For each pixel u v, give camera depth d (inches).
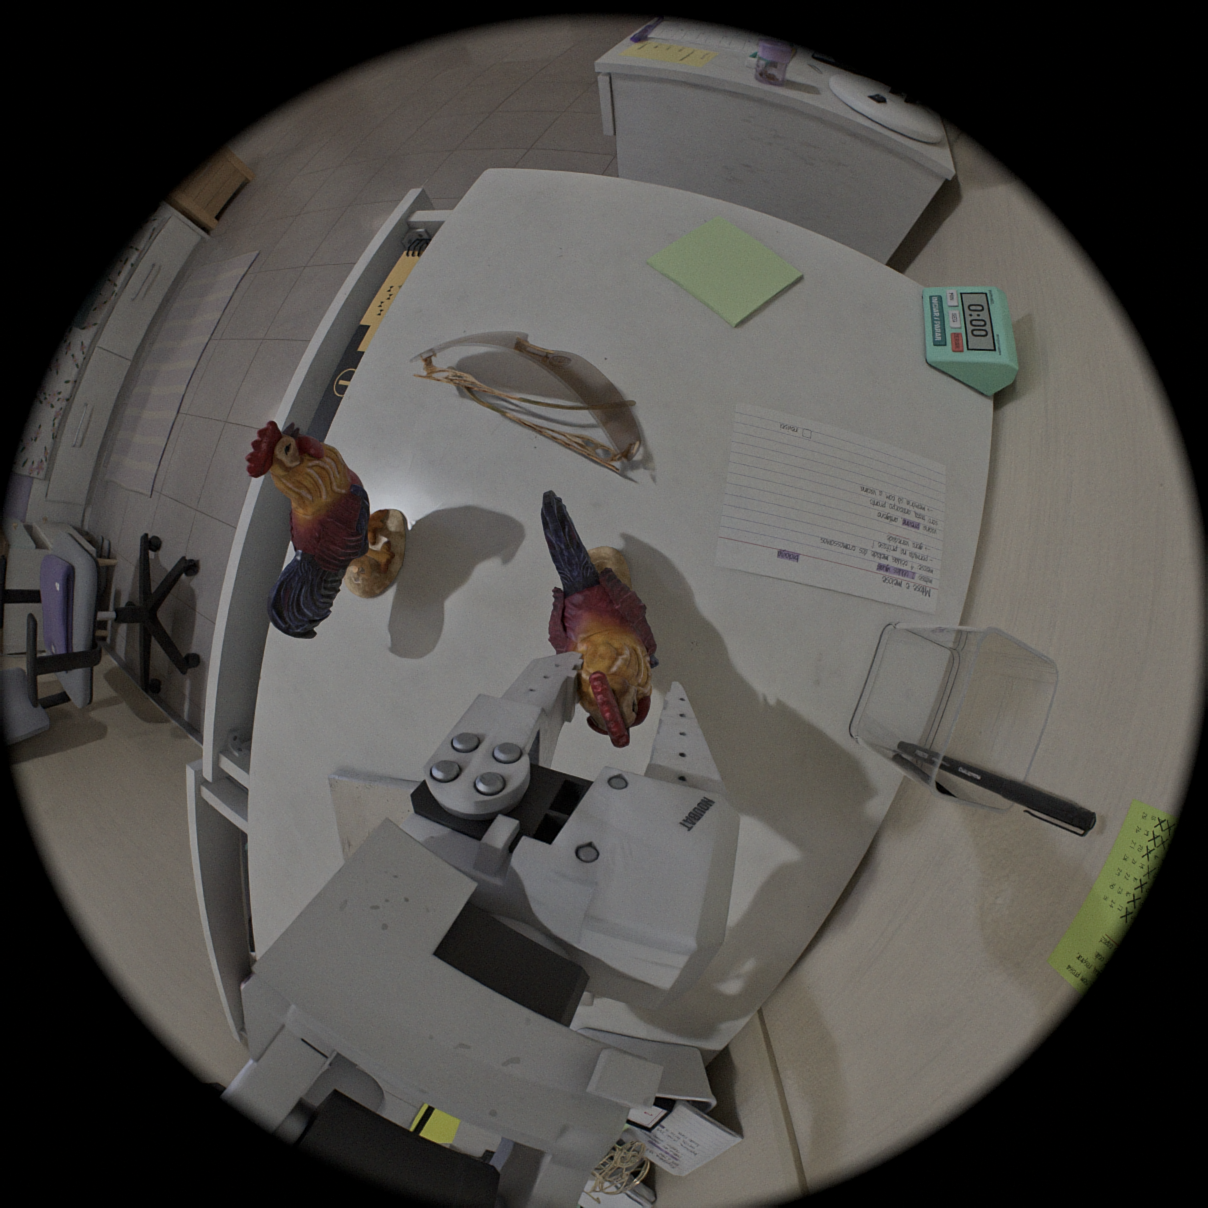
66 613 24.59
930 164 8.58
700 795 3.62
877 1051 5.47
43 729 20.62
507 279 9.84
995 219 7.66
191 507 43.47
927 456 9.25
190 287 42.71
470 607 10.22
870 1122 3.99
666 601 9.89
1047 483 6.94
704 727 9.94
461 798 3.18
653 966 2.52
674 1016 10.32
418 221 11.27
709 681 9.89
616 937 2.47
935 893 6.95
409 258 11.18
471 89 38.04
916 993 5.70
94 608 26.94
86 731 28.85
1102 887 3.01
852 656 9.62
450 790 3.24
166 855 24.81
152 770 32.78
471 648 10.25
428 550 10.24
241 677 13.26
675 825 3.30
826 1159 3.92
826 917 10.36
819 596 9.64
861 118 8.37
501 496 10.07
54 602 23.31
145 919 17.40
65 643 24.53
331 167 40.35
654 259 9.35
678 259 9.31
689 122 12.13
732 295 9.26
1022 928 4.24
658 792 3.63
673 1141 7.41
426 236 12.08
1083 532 5.65
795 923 9.95
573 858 2.95
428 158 39.23
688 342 9.60
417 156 39.32
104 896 15.74
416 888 2.35
